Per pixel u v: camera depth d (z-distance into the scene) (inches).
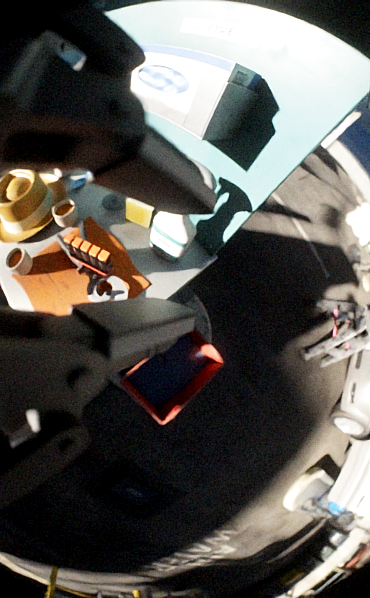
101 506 33.44
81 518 29.03
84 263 13.75
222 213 13.44
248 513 42.53
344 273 89.68
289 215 82.78
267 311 63.34
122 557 23.46
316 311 71.79
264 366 58.38
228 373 54.63
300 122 4.42
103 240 16.06
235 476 46.72
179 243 13.82
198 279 58.83
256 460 49.89
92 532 27.21
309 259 78.55
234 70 2.80
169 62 3.39
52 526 22.76
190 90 4.69
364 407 40.38
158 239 14.89
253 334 59.76
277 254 71.61
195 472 44.54
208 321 50.32
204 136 6.56
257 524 40.88
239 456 49.01
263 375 57.58
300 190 97.79
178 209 2.28
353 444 47.99
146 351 2.04
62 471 34.44
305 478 48.55
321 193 112.59
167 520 36.48
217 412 51.04
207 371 27.00
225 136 7.30
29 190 11.10
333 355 54.99
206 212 2.19
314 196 104.03
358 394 45.17
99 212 16.62
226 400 52.57
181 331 2.21
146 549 28.46
